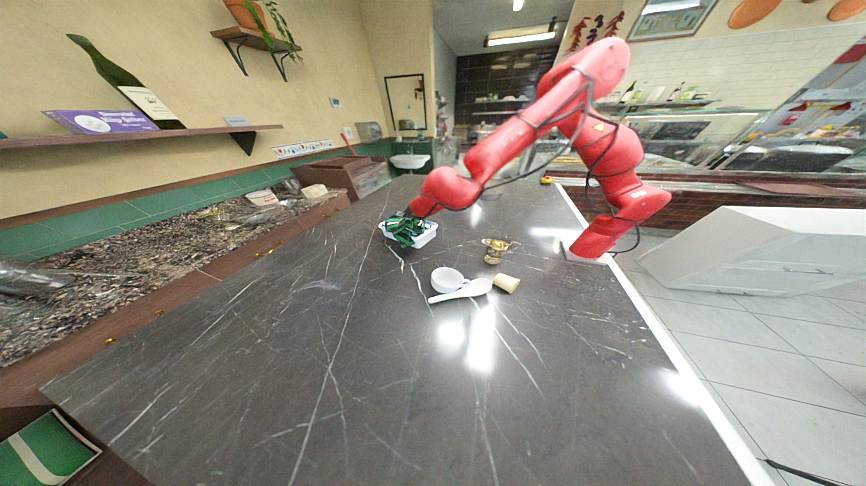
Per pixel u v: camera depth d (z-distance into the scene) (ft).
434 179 0.994
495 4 8.140
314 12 4.163
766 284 3.992
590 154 1.263
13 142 1.487
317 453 0.970
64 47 1.924
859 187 4.119
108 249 2.340
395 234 2.199
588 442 0.972
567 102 0.863
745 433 2.512
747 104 8.113
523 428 1.023
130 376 1.295
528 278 1.941
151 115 2.220
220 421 1.085
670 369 1.231
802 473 2.078
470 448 0.967
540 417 1.057
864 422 2.563
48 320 1.558
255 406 1.138
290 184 3.876
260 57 3.432
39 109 1.875
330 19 4.544
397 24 5.372
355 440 1.004
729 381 2.989
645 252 5.711
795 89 7.511
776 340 3.482
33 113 1.854
